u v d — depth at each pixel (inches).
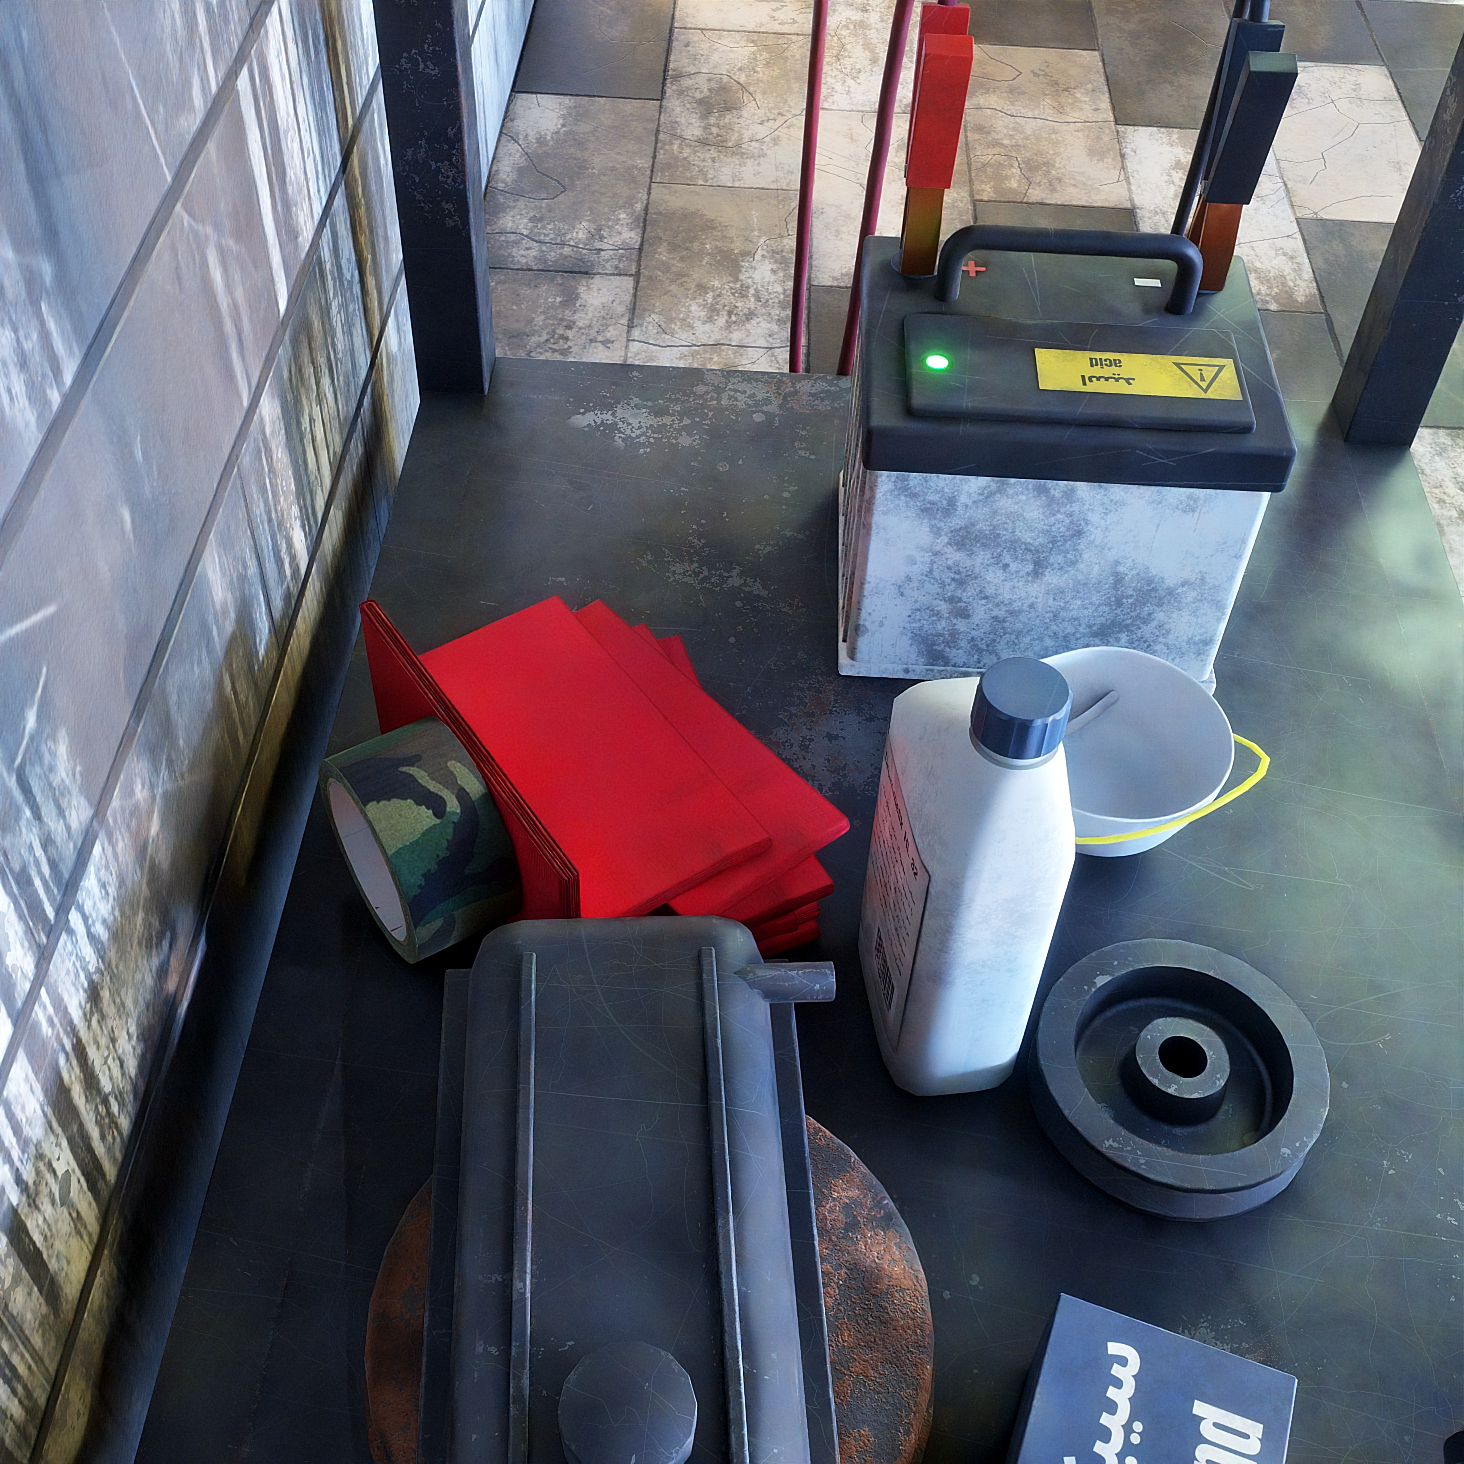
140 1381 30.65
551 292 56.78
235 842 34.64
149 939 29.80
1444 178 39.13
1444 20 72.37
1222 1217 29.71
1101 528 34.89
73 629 25.65
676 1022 26.08
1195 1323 28.54
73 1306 27.19
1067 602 36.41
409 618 39.02
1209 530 34.80
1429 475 51.94
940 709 26.96
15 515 23.41
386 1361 25.63
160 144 28.19
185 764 31.22
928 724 27.00
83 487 25.73
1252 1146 29.44
